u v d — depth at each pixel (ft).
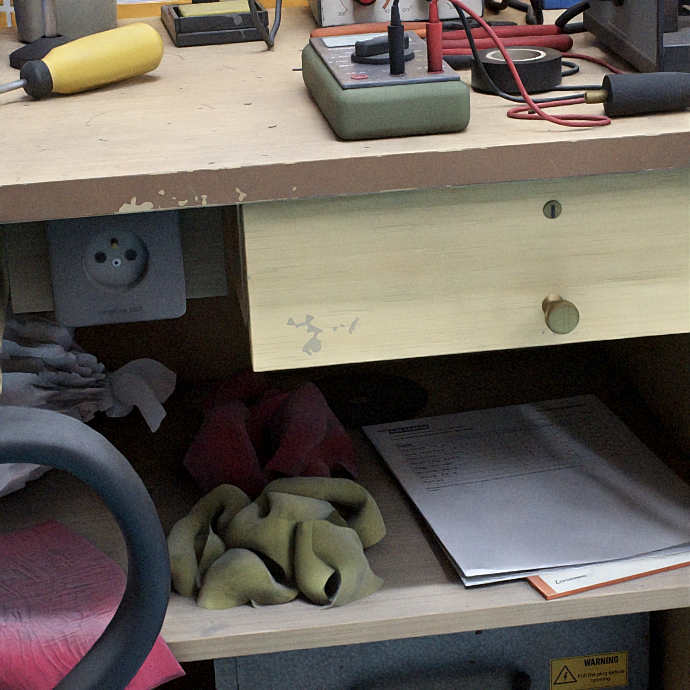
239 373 4.839
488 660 5.082
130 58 4.183
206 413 4.868
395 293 3.721
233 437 4.594
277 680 5.012
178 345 5.444
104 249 3.717
